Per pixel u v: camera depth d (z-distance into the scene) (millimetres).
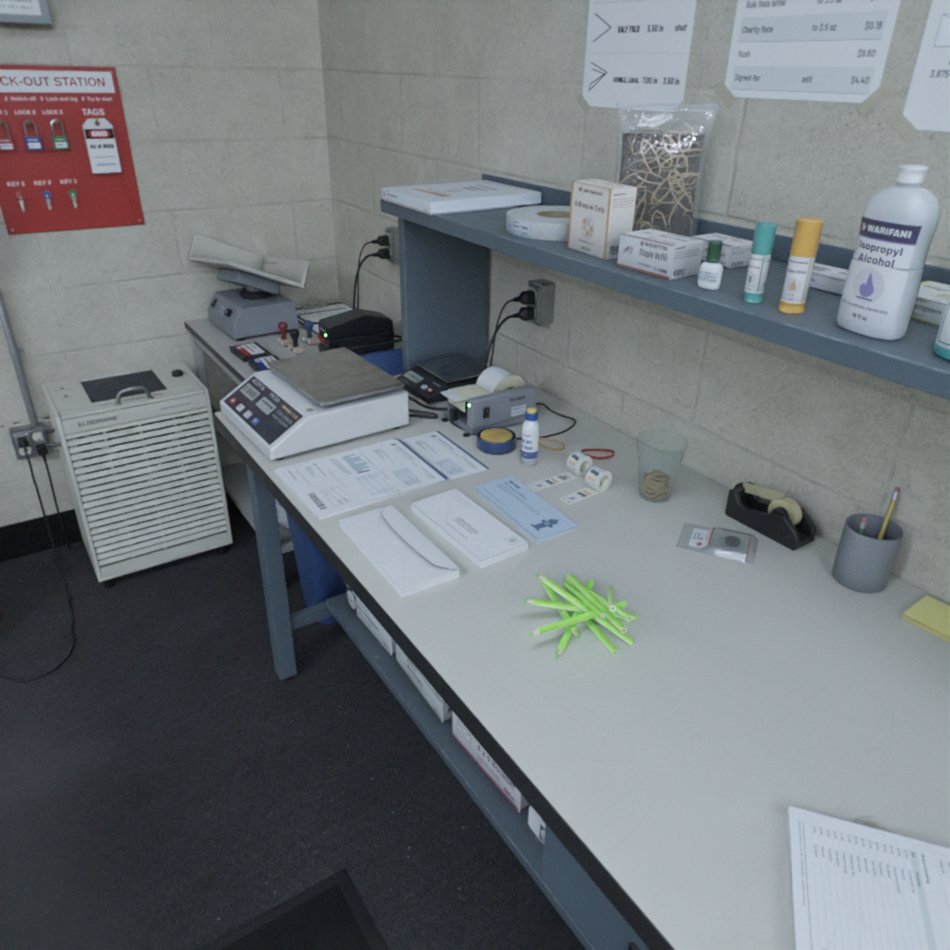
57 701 2097
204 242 2558
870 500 1290
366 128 2437
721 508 1467
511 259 1964
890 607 1207
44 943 1535
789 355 1351
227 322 2471
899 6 1075
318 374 1755
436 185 1849
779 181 1287
